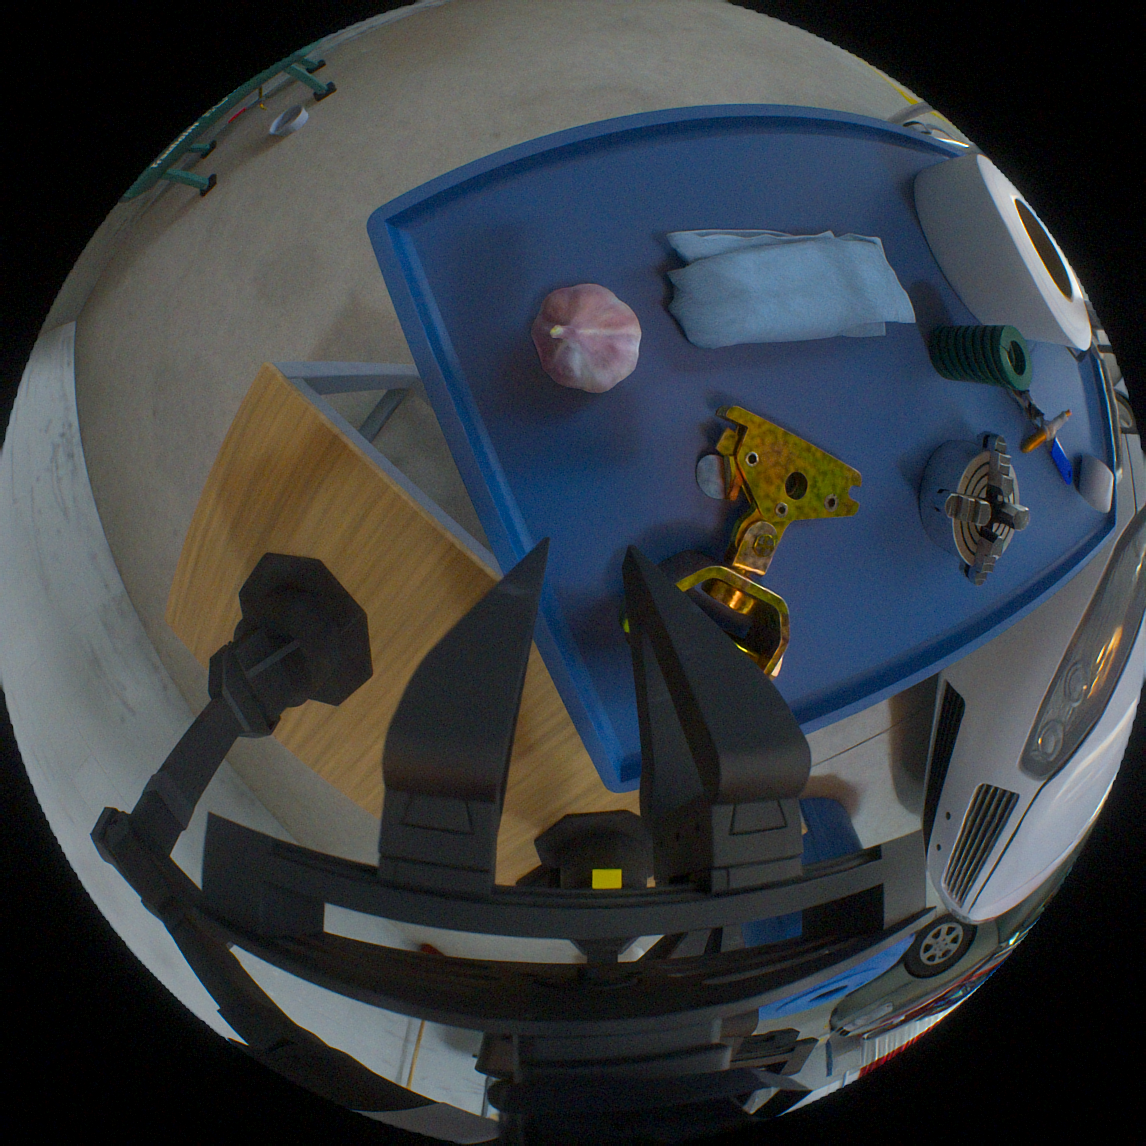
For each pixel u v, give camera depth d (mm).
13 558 581
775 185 201
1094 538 242
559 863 666
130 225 687
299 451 471
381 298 944
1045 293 108
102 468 1114
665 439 266
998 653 659
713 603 299
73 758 721
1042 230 77
